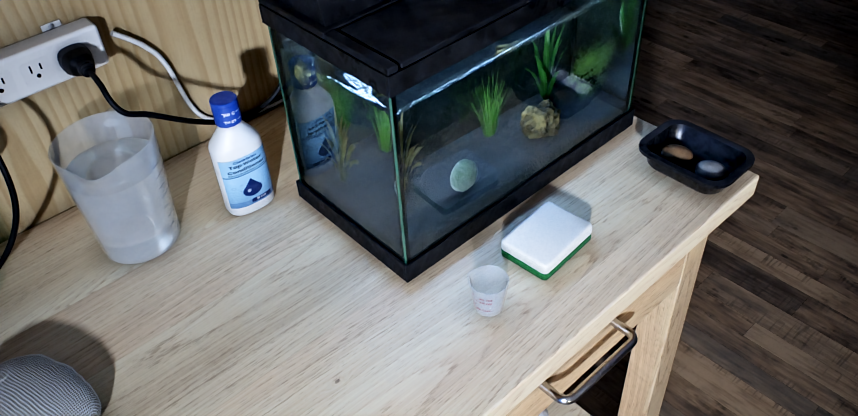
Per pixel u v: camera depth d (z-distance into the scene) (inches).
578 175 36.99
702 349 69.82
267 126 41.76
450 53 27.11
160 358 30.02
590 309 30.59
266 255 34.07
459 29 27.12
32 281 33.72
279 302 31.89
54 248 35.28
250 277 33.09
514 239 32.60
